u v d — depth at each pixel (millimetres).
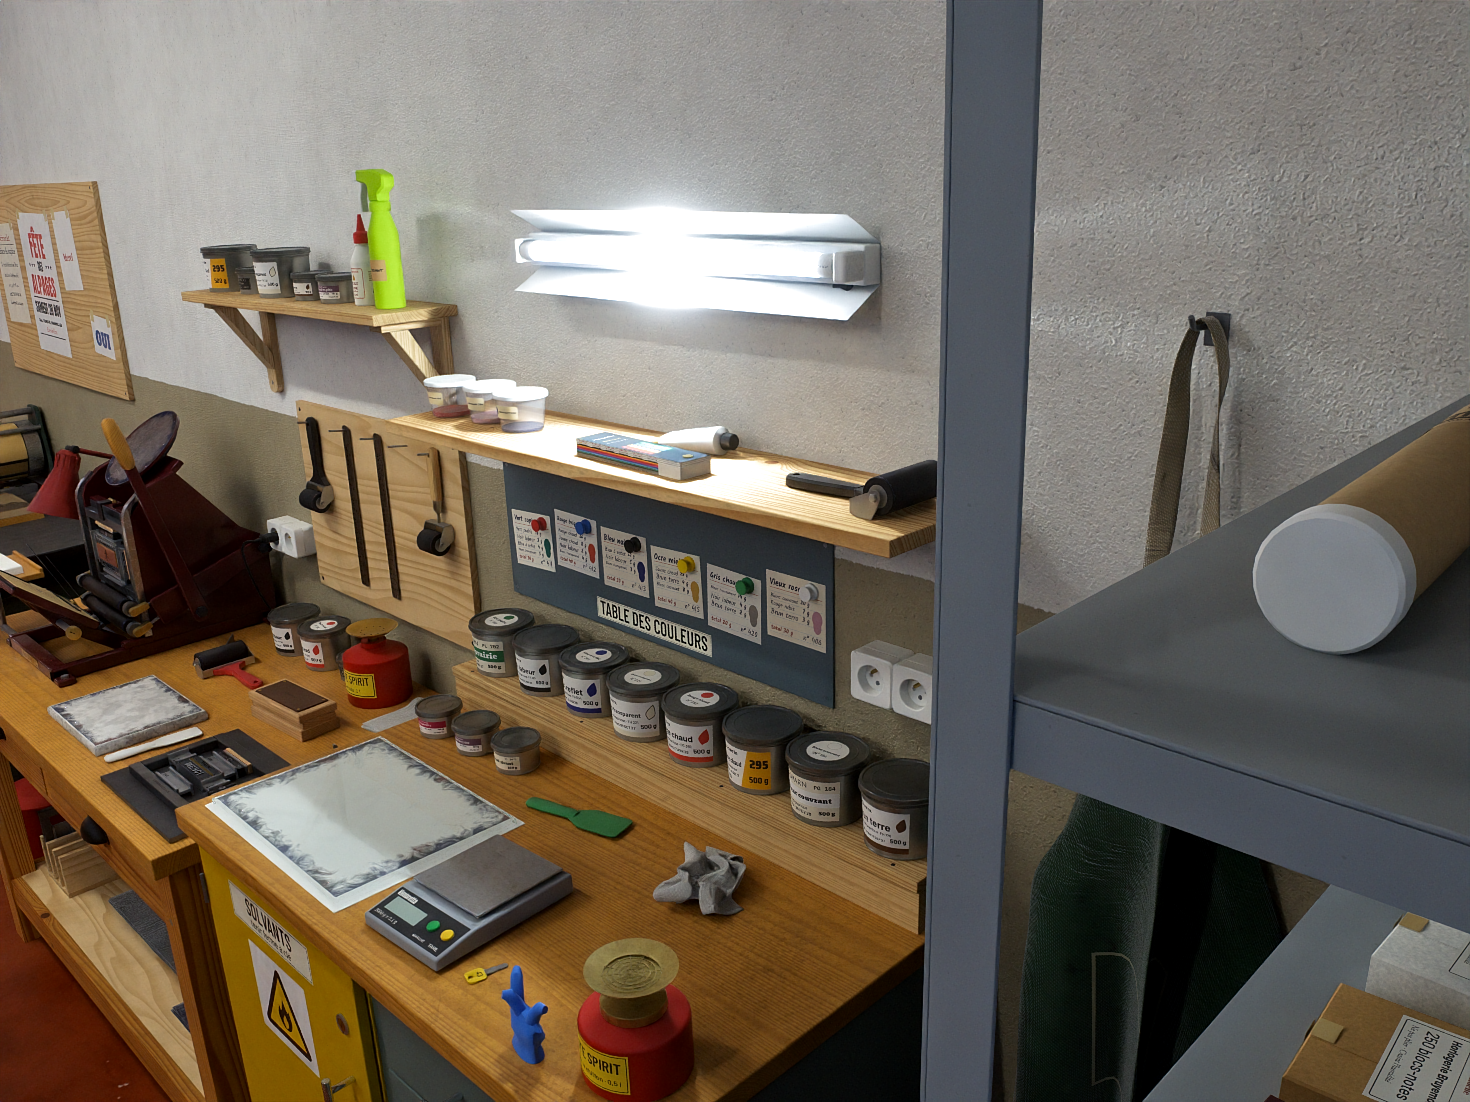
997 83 379
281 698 2257
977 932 474
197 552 2646
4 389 4086
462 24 1844
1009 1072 1583
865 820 1489
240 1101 2072
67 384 3591
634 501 1829
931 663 1483
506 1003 1352
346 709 2334
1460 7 947
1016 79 374
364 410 2349
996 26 374
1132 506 1262
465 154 1919
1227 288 1136
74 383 3496
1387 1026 725
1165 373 1201
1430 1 961
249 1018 1851
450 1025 1319
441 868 1543
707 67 1521
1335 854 367
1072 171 1216
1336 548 449
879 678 1528
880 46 1336
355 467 2400
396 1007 1372
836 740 1591
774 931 1465
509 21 1765
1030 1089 1456
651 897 1541
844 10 1357
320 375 2441
